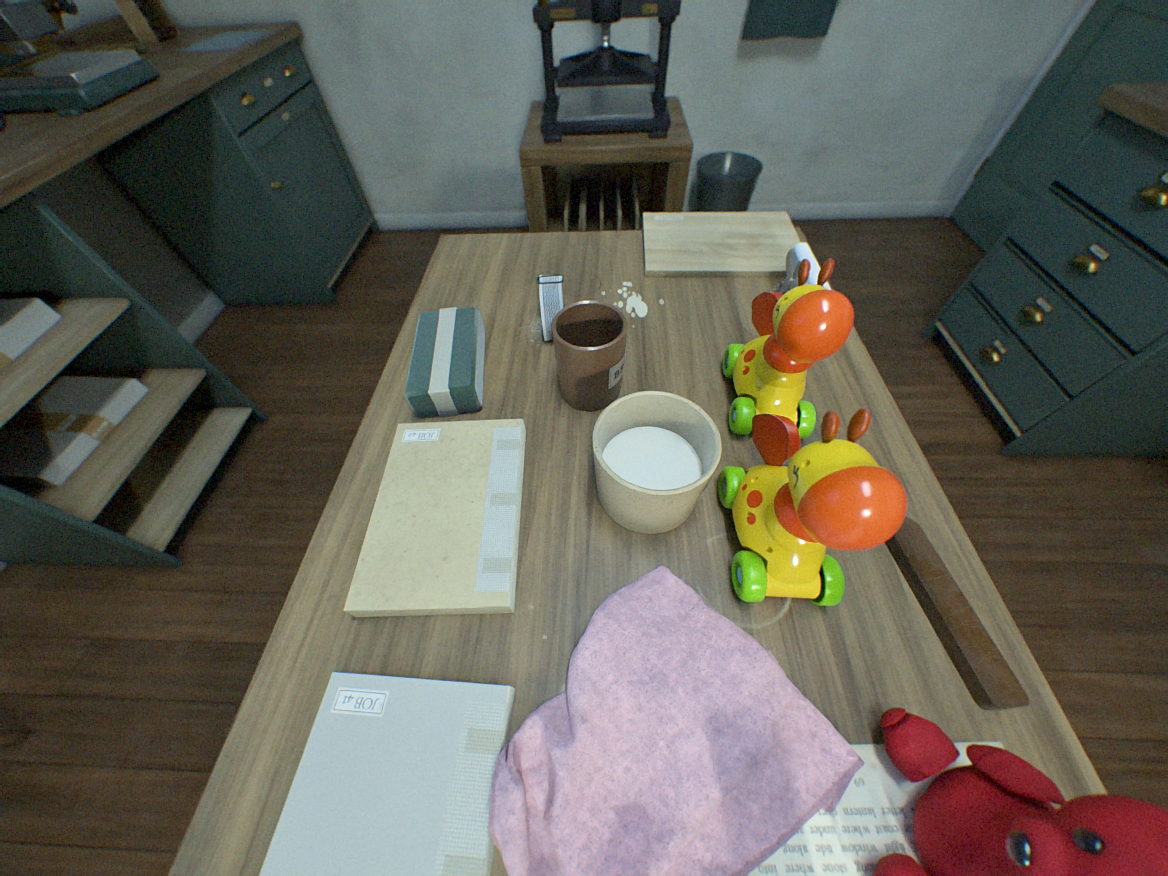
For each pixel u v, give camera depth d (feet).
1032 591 3.788
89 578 4.242
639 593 1.127
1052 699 1.019
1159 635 3.541
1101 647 3.507
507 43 5.923
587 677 1.003
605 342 1.606
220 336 6.444
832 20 5.619
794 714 1.008
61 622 3.995
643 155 5.121
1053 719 0.996
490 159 7.140
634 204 6.317
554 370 1.754
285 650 1.158
